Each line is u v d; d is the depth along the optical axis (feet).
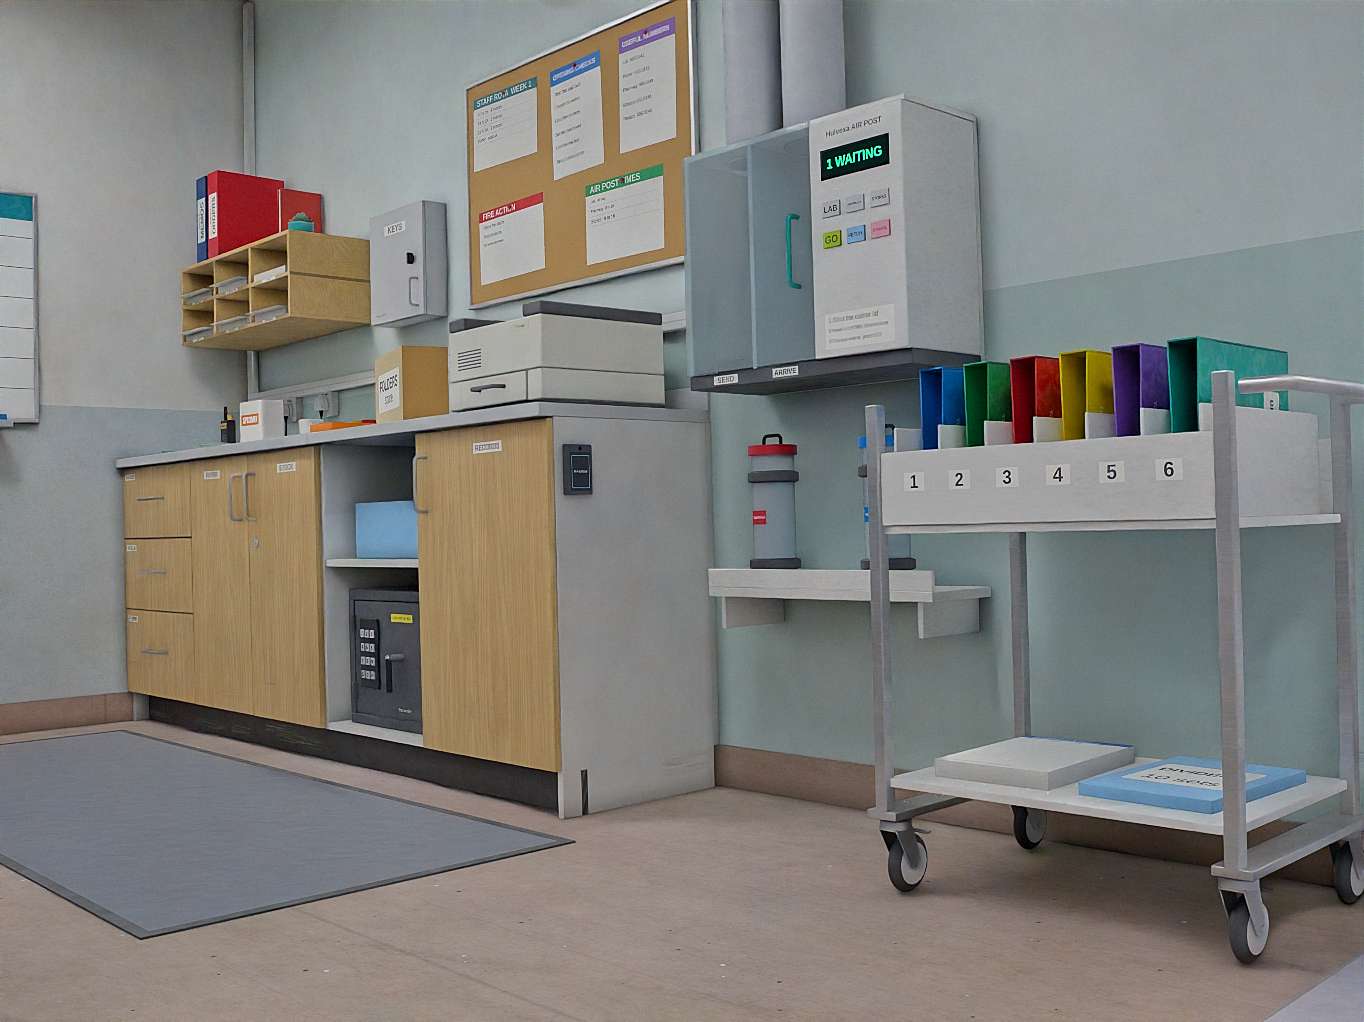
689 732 10.474
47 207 14.742
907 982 6.022
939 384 7.542
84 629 14.915
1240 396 6.584
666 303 11.084
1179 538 7.922
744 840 8.830
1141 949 6.362
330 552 12.069
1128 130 8.119
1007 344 8.757
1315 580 7.351
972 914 7.029
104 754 12.800
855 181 8.593
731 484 10.573
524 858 8.493
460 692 10.406
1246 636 7.635
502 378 10.210
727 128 9.712
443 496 10.542
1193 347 6.561
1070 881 7.598
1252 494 6.445
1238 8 7.610
